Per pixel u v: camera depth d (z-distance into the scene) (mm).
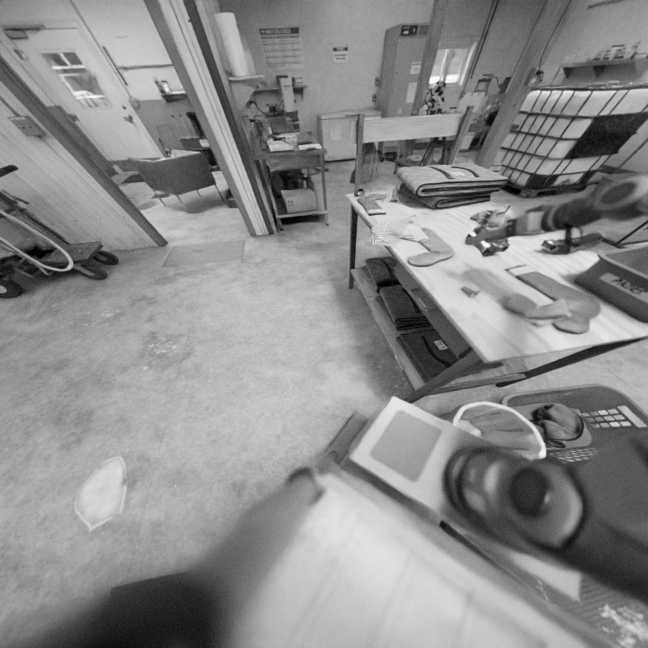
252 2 3376
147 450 1135
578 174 2984
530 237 845
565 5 1681
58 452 1144
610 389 1010
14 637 757
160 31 1337
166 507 977
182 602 51
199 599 53
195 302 1905
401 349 1197
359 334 1598
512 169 3219
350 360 1453
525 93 2114
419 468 437
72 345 1630
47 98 3829
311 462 1072
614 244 2062
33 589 829
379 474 434
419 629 276
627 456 212
